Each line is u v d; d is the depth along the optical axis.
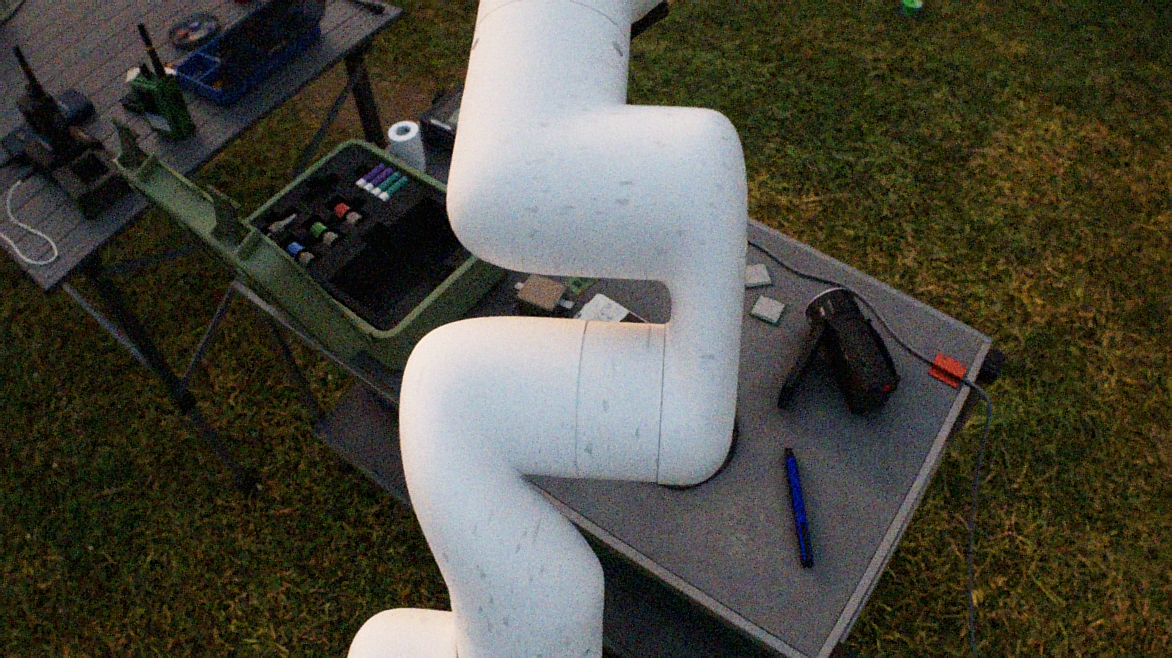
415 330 1.004
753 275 1.106
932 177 2.050
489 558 0.406
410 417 0.422
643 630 1.237
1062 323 1.771
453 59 2.417
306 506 1.558
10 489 1.621
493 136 0.388
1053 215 1.966
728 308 0.397
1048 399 1.649
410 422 0.421
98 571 1.512
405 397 0.431
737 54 2.380
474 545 0.406
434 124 1.248
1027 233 1.939
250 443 1.683
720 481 0.939
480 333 0.443
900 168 2.071
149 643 1.430
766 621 0.842
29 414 1.736
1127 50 2.363
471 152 0.393
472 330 0.446
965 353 1.024
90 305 1.441
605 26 0.420
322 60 1.243
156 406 1.744
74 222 1.065
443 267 1.121
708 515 0.916
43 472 1.651
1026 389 1.680
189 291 1.935
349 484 1.618
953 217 1.976
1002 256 1.898
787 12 2.469
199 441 1.687
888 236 1.945
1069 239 1.916
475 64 0.420
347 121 2.271
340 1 1.344
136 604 1.476
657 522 0.914
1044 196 2.013
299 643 1.434
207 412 1.729
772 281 1.105
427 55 2.431
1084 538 1.471
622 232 0.383
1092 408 1.640
